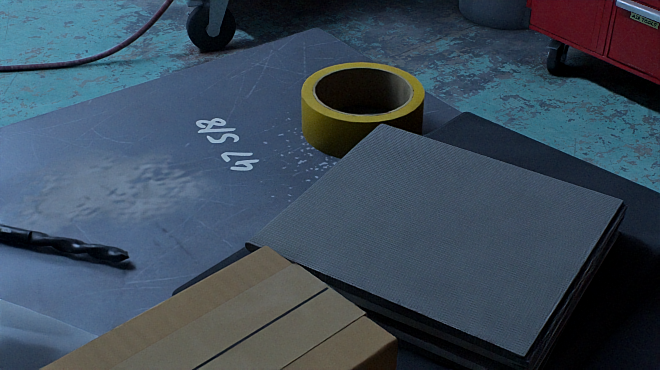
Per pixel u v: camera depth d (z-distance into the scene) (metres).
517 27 3.011
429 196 0.588
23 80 2.717
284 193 0.701
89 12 3.105
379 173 0.608
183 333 0.406
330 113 0.728
